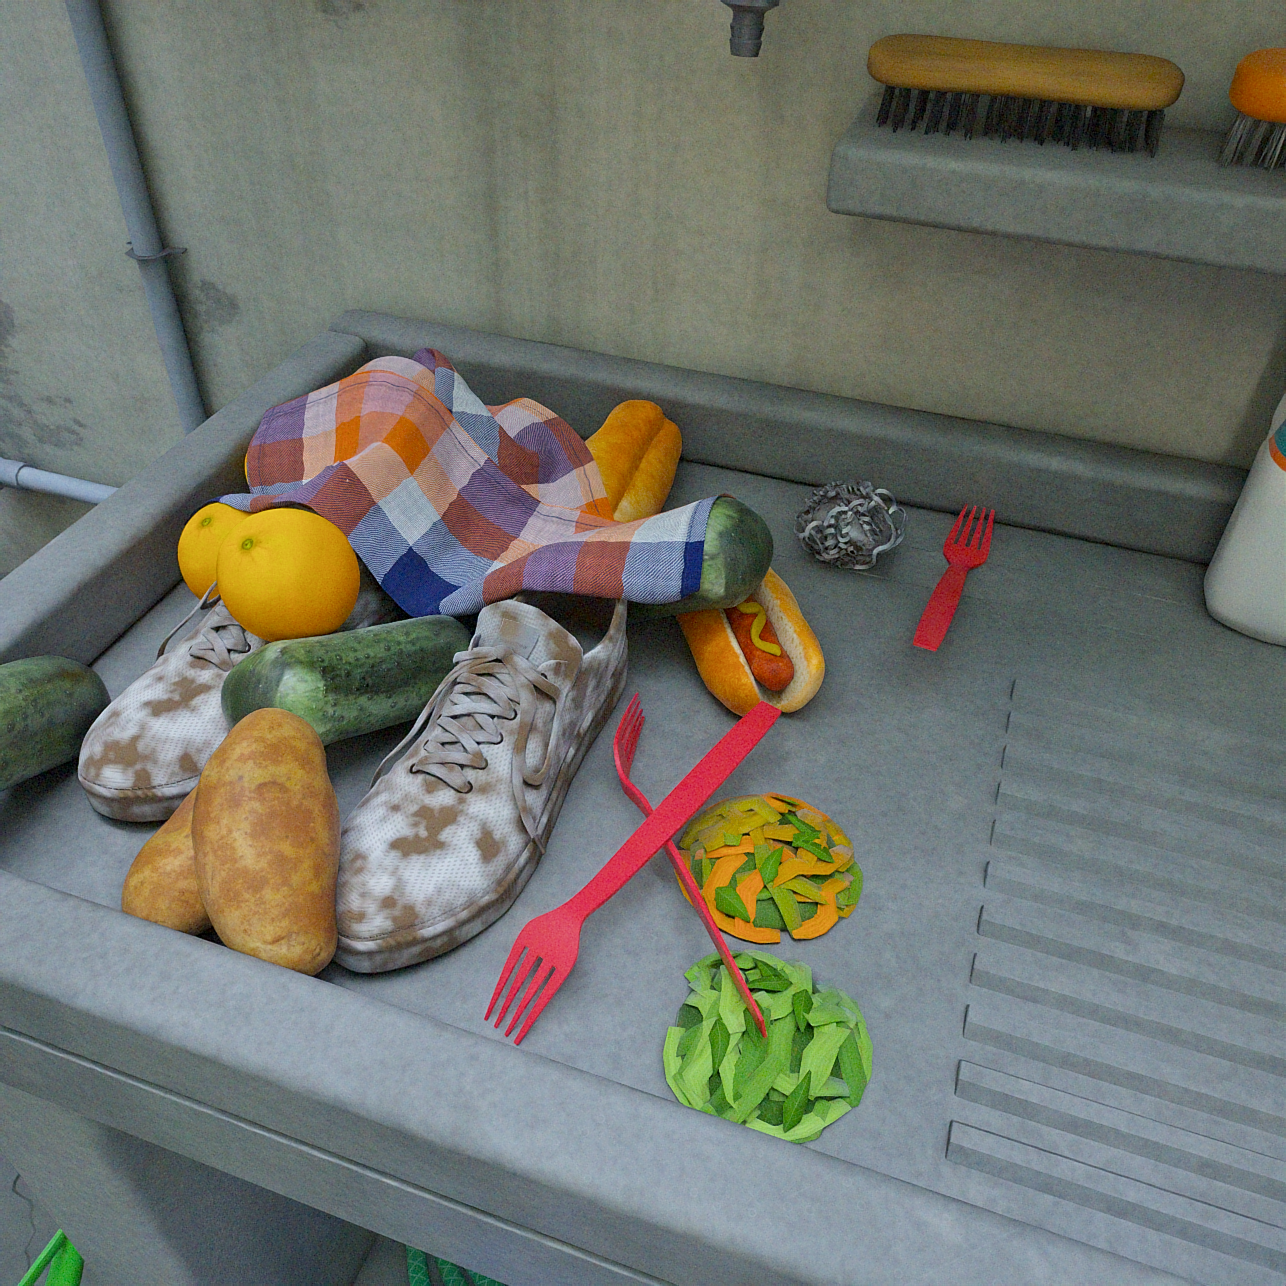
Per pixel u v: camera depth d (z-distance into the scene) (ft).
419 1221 1.415
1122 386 2.305
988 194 1.832
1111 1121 1.422
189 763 1.739
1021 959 1.623
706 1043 1.458
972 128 1.881
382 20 2.350
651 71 2.233
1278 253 1.745
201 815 1.425
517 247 2.568
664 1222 1.179
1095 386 2.323
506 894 1.636
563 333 2.666
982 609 2.231
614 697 1.971
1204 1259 1.319
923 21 2.023
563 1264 1.340
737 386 2.524
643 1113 1.249
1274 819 1.806
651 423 2.426
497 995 1.531
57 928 1.416
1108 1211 1.355
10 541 3.911
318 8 2.380
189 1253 2.470
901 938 1.646
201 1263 2.532
